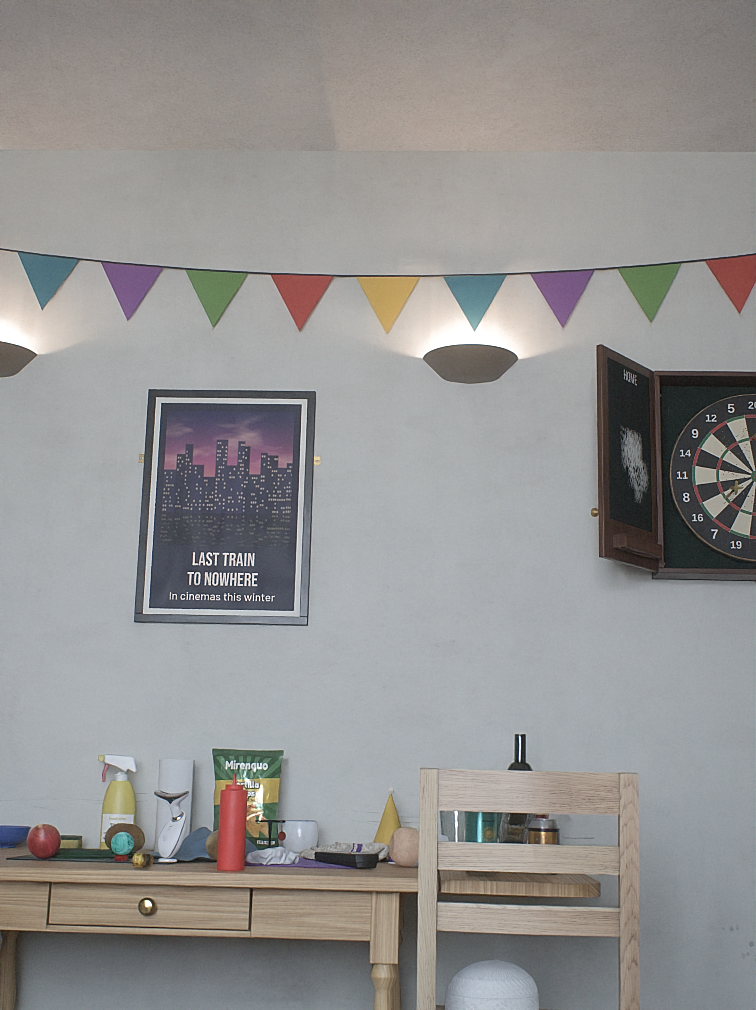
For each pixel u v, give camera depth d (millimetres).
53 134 3640
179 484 3493
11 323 3623
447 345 3558
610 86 3320
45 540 3489
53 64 3282
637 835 2379
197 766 3346
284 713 3366
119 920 2575
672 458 3413
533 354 3542
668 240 3596
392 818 3170
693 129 3525
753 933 3206
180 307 3613
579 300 3569
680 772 3294
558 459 3478
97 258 3654
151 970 3246
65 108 3497
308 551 3435
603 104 3408
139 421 3548
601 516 3122
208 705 3378
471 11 3013
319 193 3668
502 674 3364
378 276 3592
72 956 3260
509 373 3534
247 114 3504
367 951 3234
